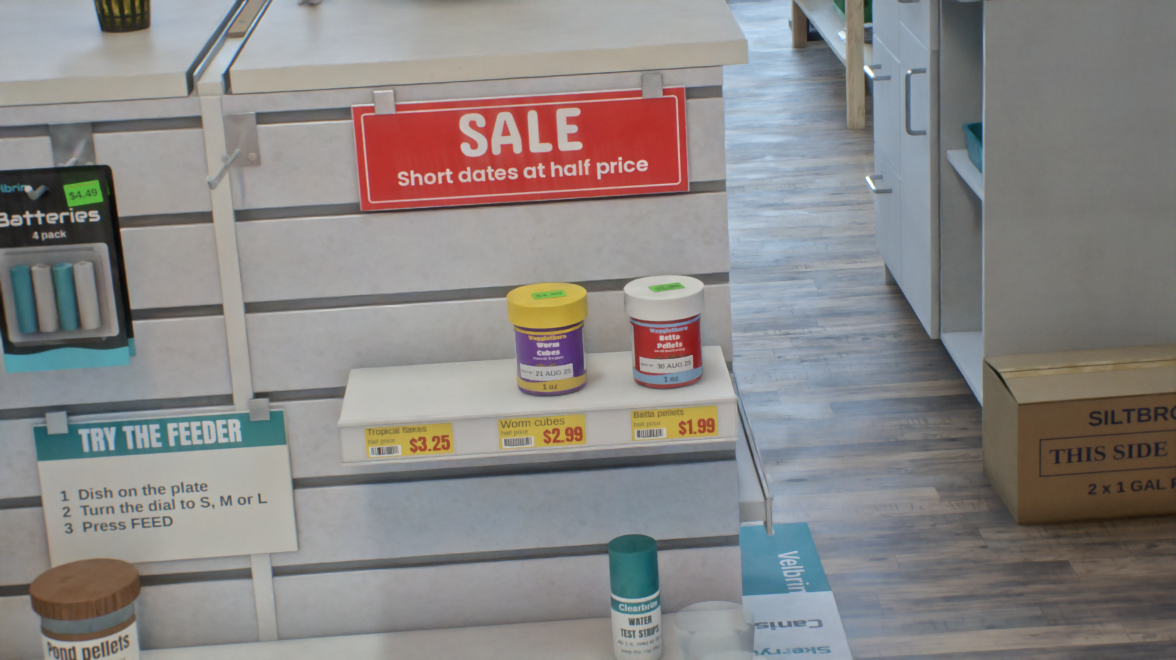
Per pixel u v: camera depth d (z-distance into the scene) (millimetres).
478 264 1741
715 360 1733
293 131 1702
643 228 1739
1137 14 3945
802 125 6937
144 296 1736
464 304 1751
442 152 1708
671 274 1751
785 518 3938
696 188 1740
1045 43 3953
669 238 1742
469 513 1805
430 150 1707
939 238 4870
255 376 1760
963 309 4542
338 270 1737
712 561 1828
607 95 1701
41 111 1689
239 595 1817
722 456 1810
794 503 4002
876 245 5235
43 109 1688
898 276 4938
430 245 1735
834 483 4084
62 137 1693
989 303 4096
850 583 3664
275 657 1795
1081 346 4130
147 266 1729
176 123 1705
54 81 1682
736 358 4798
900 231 4873
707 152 1722
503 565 1820
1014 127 3996
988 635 3459
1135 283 4097
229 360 1754
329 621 1828
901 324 4967
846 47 6793
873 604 3583
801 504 3996
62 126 1691
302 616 1825
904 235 4822
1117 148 4018
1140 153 4022
